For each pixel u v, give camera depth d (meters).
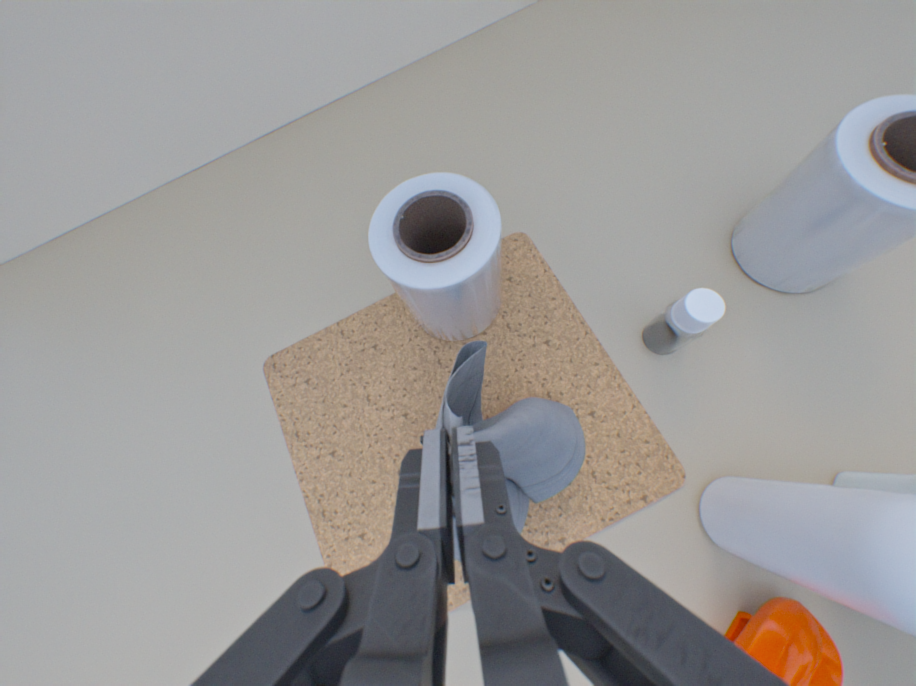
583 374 0.357
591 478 0.329
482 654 0.057
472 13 0.496
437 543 0.083
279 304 0.425
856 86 0.420
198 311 0.435
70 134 0.411
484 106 0.476
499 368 0.368
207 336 0.423
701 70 0.452
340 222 0.449
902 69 0.419
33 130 0.394
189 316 0.434
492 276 0.290
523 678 0.053
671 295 0.374
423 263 0.265
